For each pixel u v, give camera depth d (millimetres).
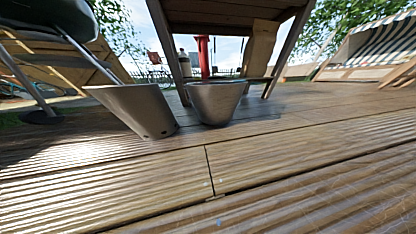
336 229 113
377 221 118
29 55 315
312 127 337
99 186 174
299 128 334
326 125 345
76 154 260
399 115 398
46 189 175
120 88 177
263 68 674
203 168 201
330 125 345
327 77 2296
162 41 414
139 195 158
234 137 301
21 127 462
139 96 205
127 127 407
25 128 447
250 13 544
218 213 132
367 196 142
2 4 248
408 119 360
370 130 305
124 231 120
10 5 253
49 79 2023
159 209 139
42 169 217
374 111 448
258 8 508
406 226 113
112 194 161
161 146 275
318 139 273
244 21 618
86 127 426
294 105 598
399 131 292
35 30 322
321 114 443
